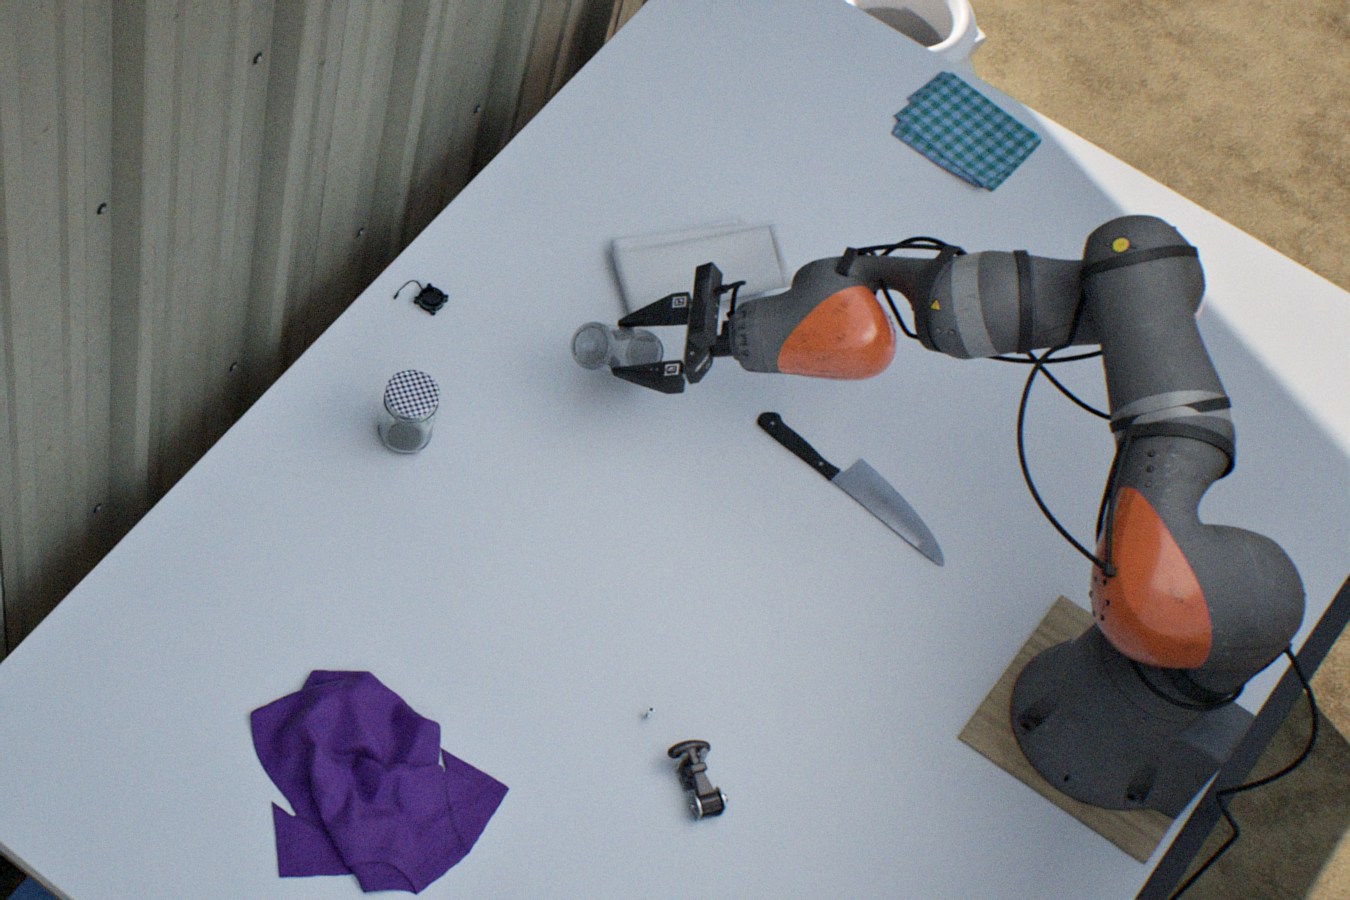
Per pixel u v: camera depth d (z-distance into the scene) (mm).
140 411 3350
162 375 3438
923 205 3760
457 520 3451
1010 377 3602
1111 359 3086
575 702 3311
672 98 3853
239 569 3401
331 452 3502
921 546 3446
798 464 3515
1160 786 3211
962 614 3398
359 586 3392
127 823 3203
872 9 4471
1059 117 4916
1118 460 3031
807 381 3588
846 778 3266
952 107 3849
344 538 3431
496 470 3495
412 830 3207
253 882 3166
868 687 3336
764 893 3179
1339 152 4891
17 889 3768
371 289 3649
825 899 3177
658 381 3409
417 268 3671
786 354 3347
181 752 3257
